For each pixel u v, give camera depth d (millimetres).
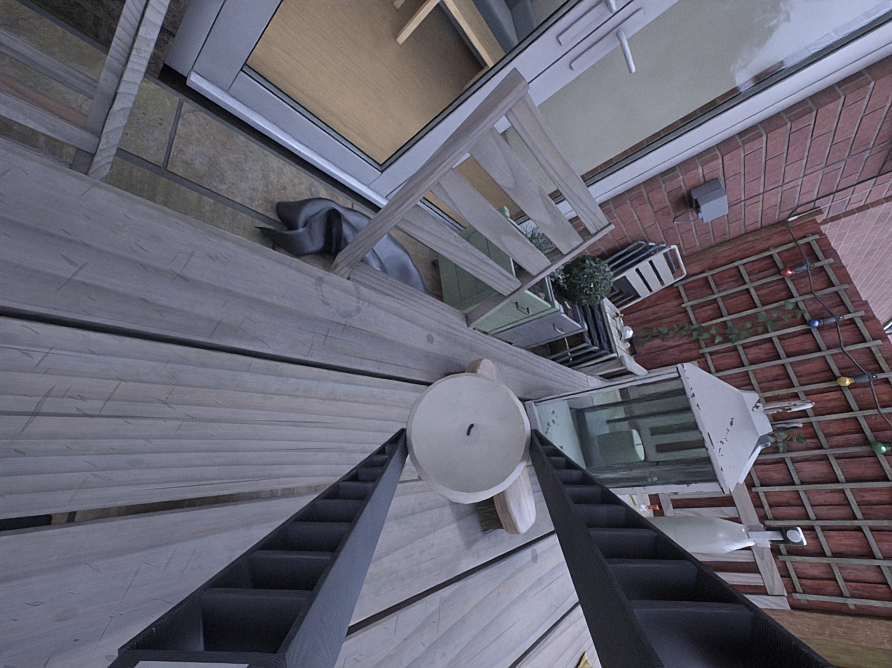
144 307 210
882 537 1554
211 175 1043
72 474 169
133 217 220
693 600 79
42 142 770
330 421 283
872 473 1615
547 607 435
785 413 1836
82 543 165
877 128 1463
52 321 188
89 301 192
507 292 952
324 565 82
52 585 155
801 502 1733
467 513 374
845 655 1549
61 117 672
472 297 1552
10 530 152
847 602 1561
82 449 174
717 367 2057
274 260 287
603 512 103
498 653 347
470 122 563
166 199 928
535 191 692
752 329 1989
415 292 881
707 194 1631
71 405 176
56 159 638
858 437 1659
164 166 954
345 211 1230
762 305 1995
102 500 174
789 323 1899
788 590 1693
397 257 1395
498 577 382
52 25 852
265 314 267
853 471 1650
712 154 1534
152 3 593
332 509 106
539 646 401
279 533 92
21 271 176
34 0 839
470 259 804
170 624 66
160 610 177
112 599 167
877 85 1276
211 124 1095
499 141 585
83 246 197
